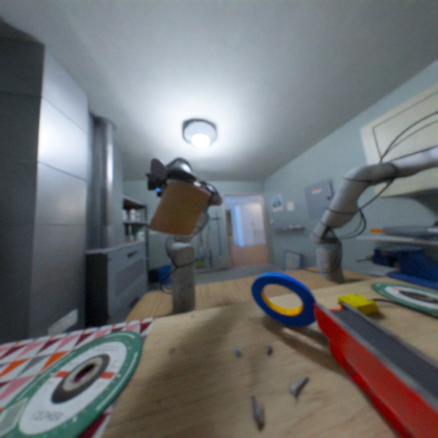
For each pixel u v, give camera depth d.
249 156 1.637
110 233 0.899
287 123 1.120
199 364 0.184
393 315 0.253
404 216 0.878
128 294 0.906
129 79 0.725
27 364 0.197
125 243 1.132
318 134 1.289
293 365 0.176
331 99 0.918
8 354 0.216
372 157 0.814
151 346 0.216
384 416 0.125
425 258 0.384
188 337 0.229
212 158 1.634
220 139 1.279
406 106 0.671
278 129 1.186
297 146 1.477
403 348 0.121
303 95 0.876
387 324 0.233
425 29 0.595
